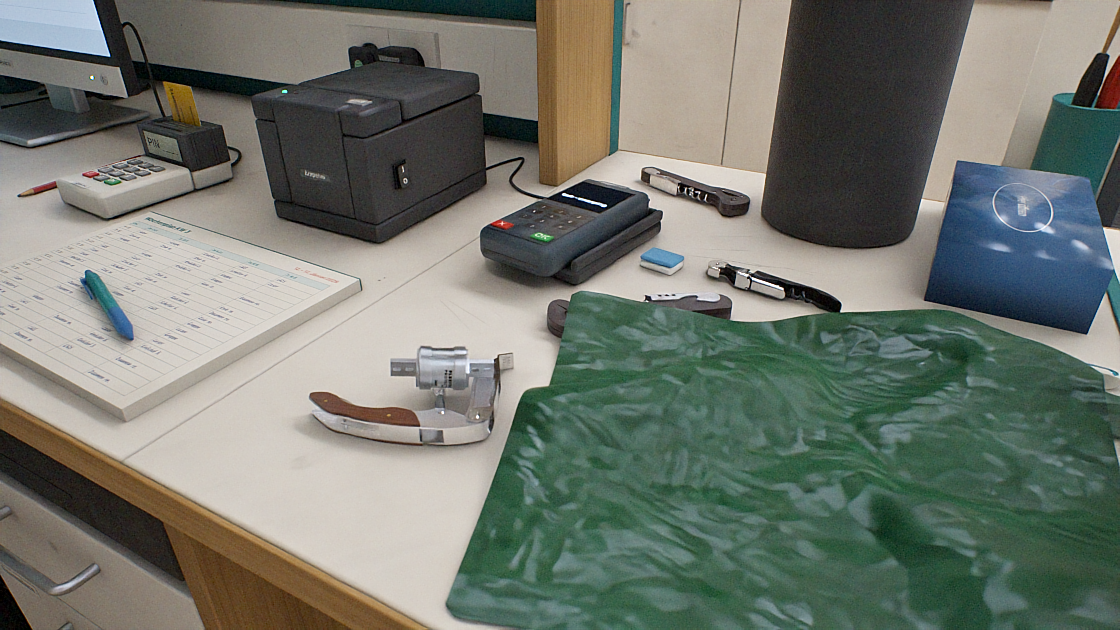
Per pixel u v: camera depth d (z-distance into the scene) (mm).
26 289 598
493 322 570
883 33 588
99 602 673
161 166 812
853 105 621
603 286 622
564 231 609
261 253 657
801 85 647
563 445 416
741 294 608
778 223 716
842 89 620
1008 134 2229
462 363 460
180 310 567
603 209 651
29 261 645
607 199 672
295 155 694
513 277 637
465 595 343
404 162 693
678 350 528
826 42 614
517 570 352
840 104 626
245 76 1136
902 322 505
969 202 639
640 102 2776
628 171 881
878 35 589
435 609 341
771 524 383
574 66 799
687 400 444
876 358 501
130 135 1023
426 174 728
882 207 662
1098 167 2299
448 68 940
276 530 384
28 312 565
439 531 383
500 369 511
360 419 441
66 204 794
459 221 748
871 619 333
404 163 689
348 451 438
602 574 348
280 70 1092
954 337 481
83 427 459
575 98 819
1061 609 307
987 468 413
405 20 940
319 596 367
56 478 567
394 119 667
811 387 474
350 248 691
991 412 434
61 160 927
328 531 383
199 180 821
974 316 575
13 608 1082
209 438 450
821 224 681
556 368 509
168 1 1146
